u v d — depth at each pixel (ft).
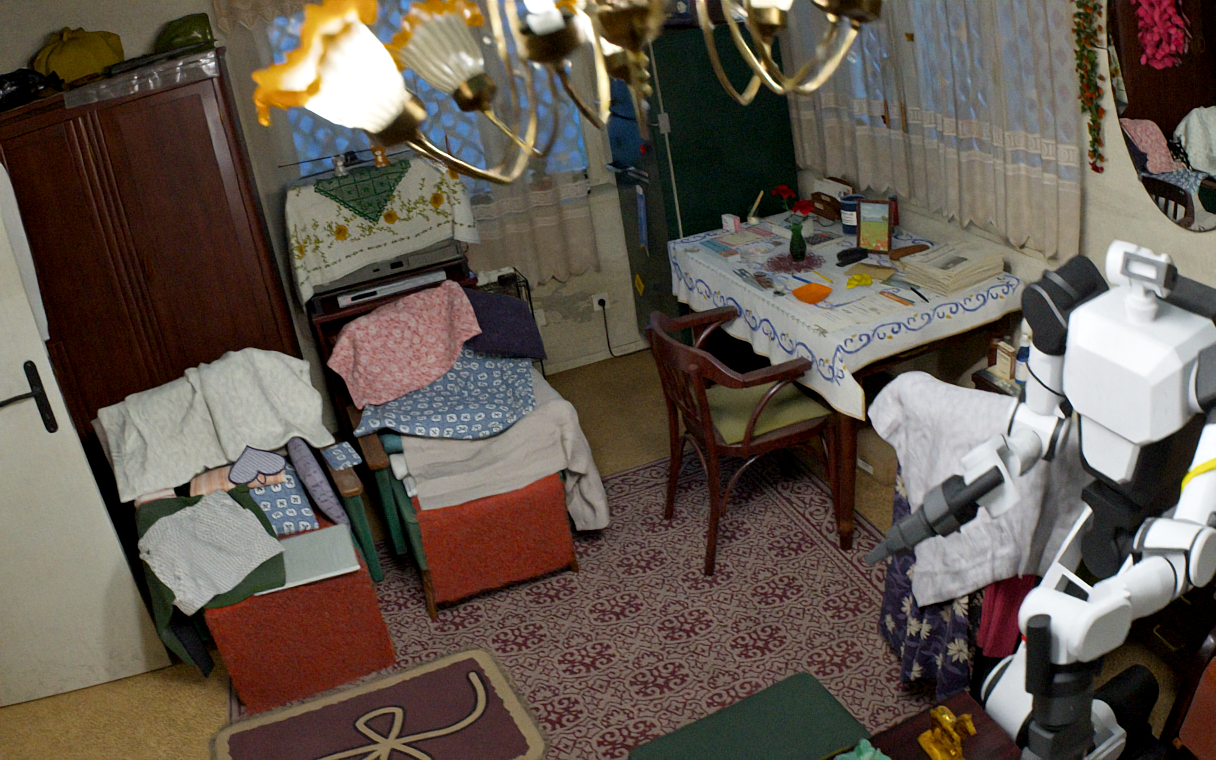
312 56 3.044
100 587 9.354
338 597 8.781
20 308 8.372
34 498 8.906
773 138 12.266
